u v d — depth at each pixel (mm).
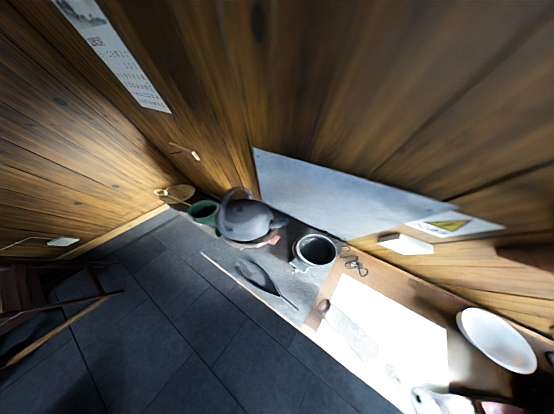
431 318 401
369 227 385
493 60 118
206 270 1123
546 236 202
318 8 141
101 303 909
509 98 128
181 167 1108
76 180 778
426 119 167
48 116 596
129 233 1226
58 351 799
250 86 249
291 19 157
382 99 172
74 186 787
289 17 156
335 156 276
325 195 368
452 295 442
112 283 1048
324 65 174
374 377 323
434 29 119
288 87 216
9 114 533
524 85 119
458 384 317
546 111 124
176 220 1478
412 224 317
